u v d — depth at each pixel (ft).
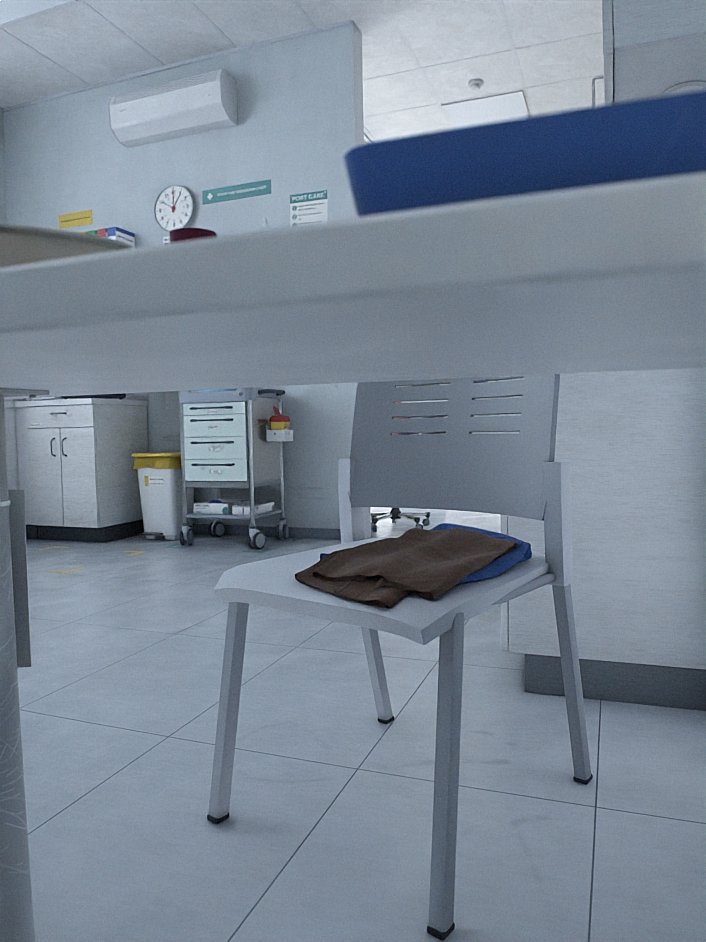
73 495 14.117
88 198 15.743
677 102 0.830
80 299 1.043
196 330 1.135
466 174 0.932
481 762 4.561
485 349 1.496
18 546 2.637
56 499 14.286
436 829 3.013
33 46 13.830
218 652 6.971
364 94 16.281
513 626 5.766
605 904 3.150
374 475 4.722
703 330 1.239
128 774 4.479
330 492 14.013
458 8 12.910
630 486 5.375
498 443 4.253
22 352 1.376
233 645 3.916
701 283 0.820
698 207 0.739
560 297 0.901
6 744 2.472
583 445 5.483
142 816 3.978
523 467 4.061
